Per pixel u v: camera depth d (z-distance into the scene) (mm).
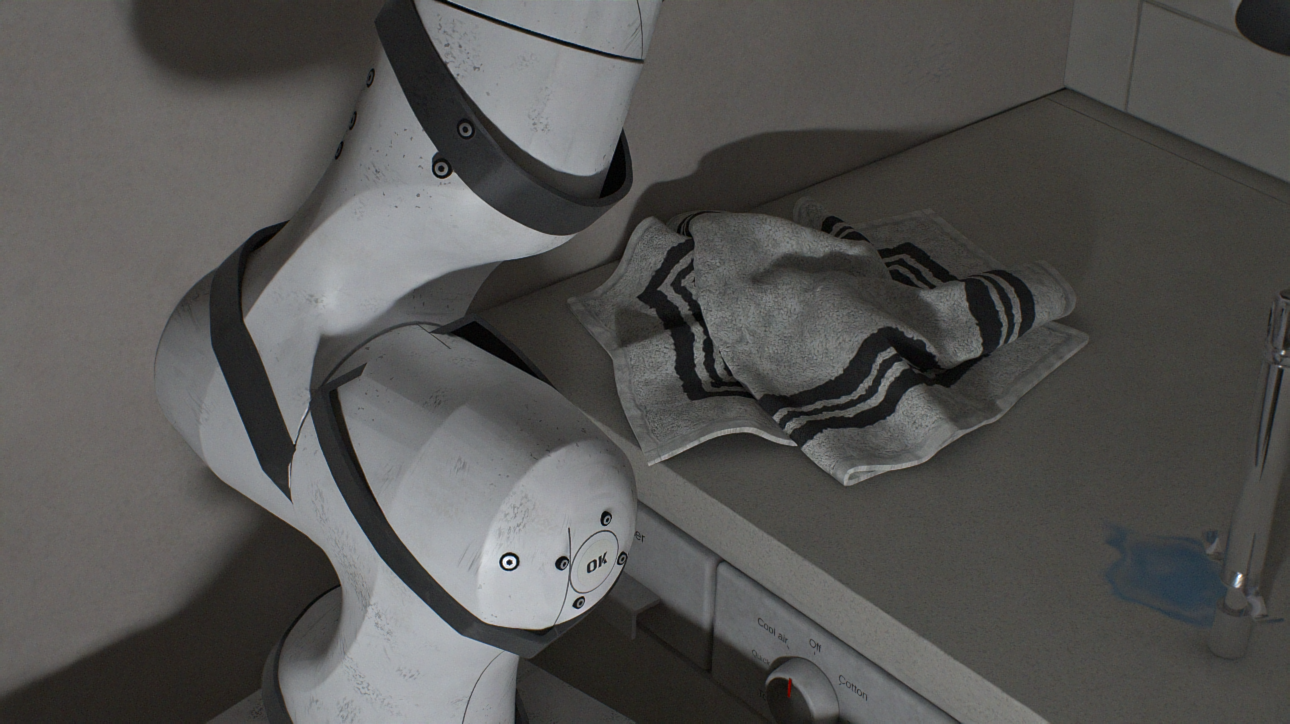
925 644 1324
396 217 957
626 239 1708
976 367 1576
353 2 1452
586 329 1615
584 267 1690
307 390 980
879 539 1408
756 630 1514
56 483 1455
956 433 1474
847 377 1526
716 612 1543
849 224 1761
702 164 1728
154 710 1591
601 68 948
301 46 1440
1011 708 1284
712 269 1565
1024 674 1299
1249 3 1227
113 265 1415
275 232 1053
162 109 1392
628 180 995
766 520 1422
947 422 1473
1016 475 1472
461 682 1016
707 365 1546
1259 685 1297
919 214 1768
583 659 1704
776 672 1477
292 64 1441
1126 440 1510
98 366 1439
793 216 1720
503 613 939
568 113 946
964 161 1859
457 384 959
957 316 1584
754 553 1425
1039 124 1923
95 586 1511
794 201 1791
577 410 973
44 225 1371
